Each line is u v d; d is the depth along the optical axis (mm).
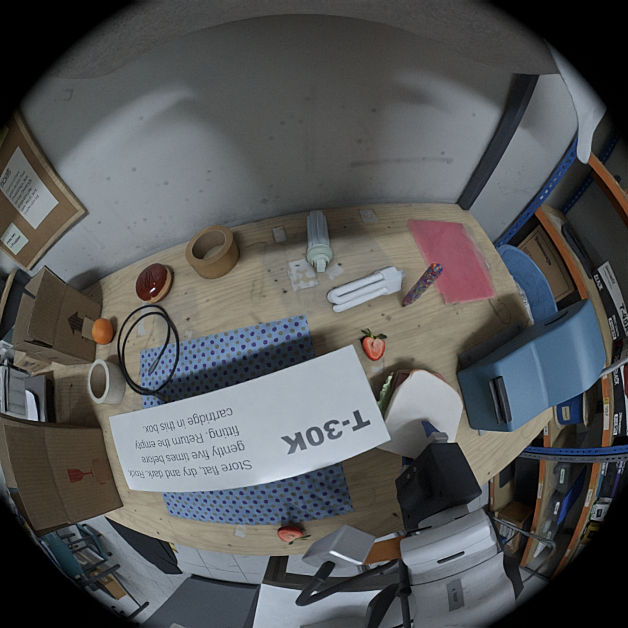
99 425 255
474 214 548
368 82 186
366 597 107
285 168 341
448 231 425
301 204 440
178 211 354
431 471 145
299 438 169
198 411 177
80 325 280
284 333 337
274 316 349
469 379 265
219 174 313
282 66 150
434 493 124
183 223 389
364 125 271
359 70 164
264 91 187
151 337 336
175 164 257
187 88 139
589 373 91
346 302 329
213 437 168
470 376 263
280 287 370
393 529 202
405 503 141
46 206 134
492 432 254
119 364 313
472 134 260
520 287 597
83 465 151
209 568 556
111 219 284
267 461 160
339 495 238
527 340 206
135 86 89
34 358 221
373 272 380
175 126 191
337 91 203
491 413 212
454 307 351
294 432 172
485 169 321
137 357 320
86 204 215
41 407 192
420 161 354
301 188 397
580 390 99
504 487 666
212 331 340
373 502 230
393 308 352
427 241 391
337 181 395
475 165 348
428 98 201
